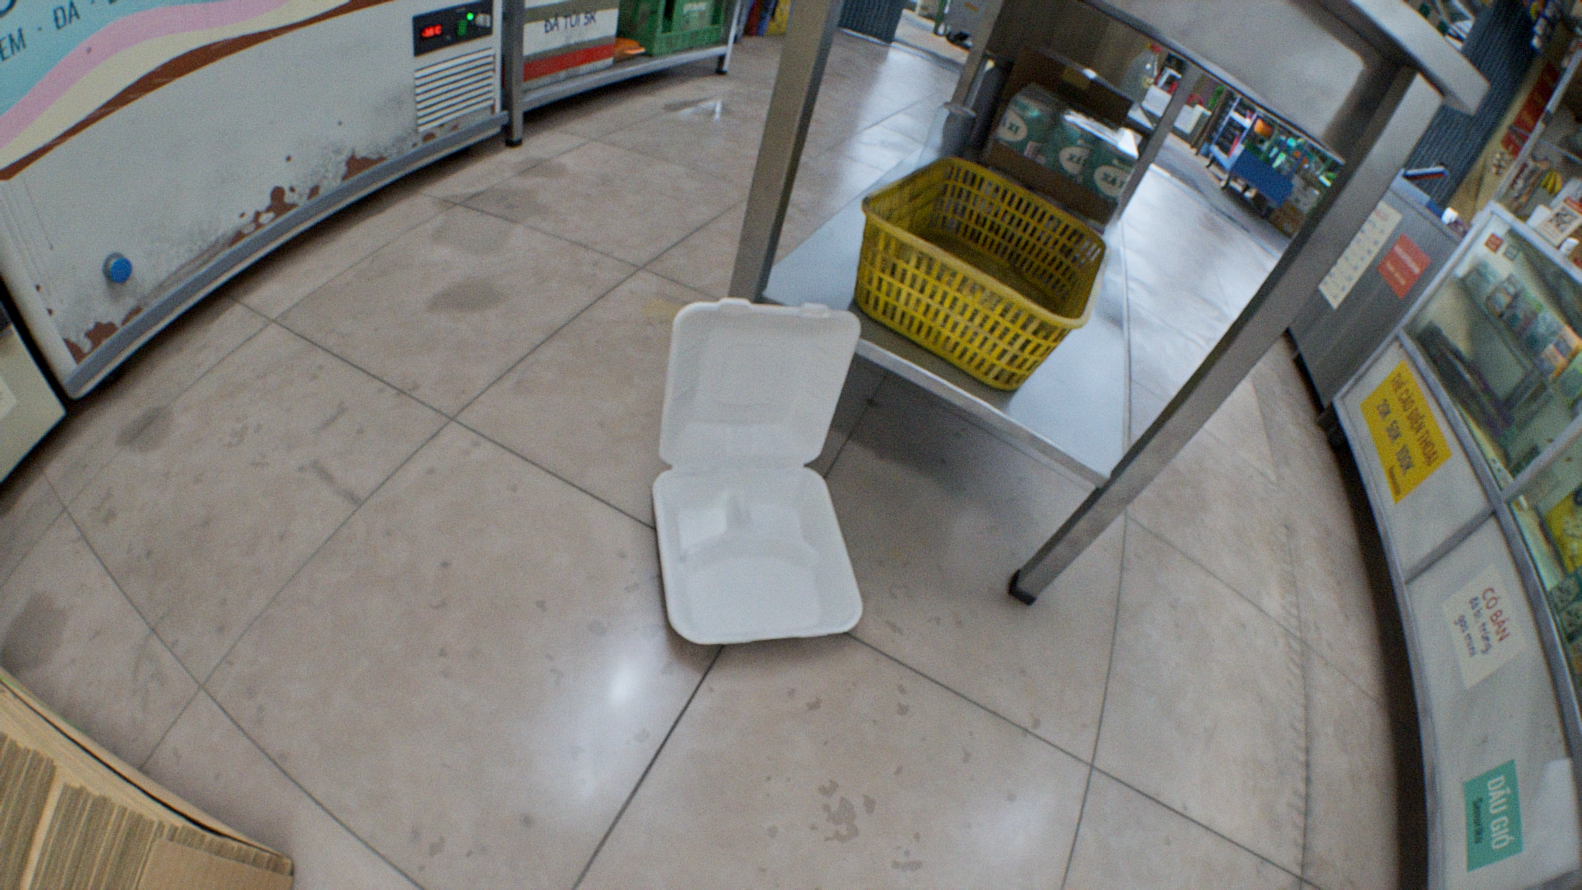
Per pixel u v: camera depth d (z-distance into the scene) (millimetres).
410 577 629
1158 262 1659
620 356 866
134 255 567
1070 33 996
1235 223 2641
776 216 548
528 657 612
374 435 718
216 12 438
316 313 821
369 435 716
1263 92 289
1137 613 801
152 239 583
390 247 938
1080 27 972
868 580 739
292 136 711
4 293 496
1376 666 883
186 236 639
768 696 640
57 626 480
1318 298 1464
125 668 489
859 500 802
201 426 672
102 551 545
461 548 660
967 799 616
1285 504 1072
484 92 1025
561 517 706
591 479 742
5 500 527
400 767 526
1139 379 1159
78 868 194
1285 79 269
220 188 648
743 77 1800
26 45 212
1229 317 1594
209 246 691
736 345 631
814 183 1326
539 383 811
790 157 494
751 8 2164
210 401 696
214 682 515
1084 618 775
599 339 879
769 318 605
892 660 688
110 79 363
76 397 584
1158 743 693
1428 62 150
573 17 1114
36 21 202
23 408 492
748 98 1651
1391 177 238
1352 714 797
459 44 880
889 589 738
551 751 568
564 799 546
